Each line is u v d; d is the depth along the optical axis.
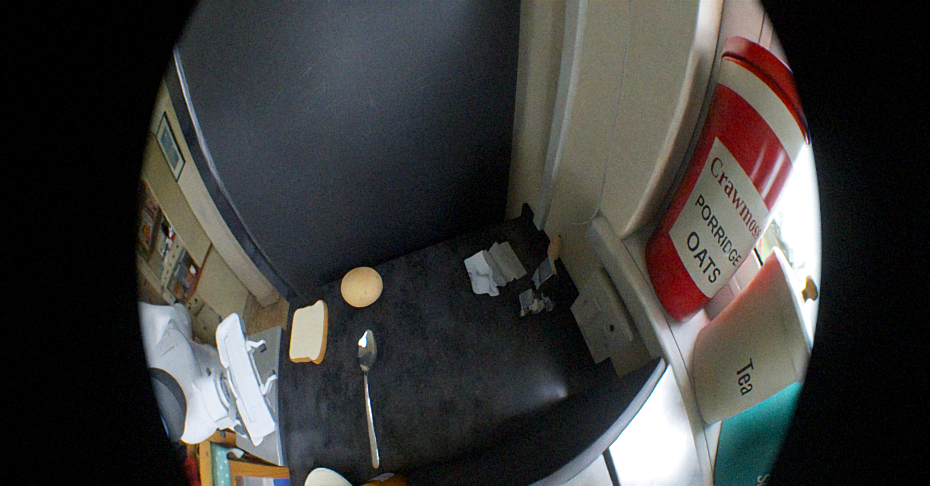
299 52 0.109
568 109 0.210
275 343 0.338
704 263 0.082
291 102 0.143
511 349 0.276
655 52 0.075
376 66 0.184
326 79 0.158
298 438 0.152
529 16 0.210
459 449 0.198
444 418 0.222
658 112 0.100
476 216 0.440
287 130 0.161
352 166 0.258
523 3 0.206
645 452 0.055
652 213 0.194
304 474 0.117
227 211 0.130
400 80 0.211
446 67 0.223
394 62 0.191
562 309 0.307
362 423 0.203
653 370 0.084
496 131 0.321
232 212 0.142
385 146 0.265
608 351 0.192
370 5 0.124
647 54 0.084
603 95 0.158
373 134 0.244
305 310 0.280
